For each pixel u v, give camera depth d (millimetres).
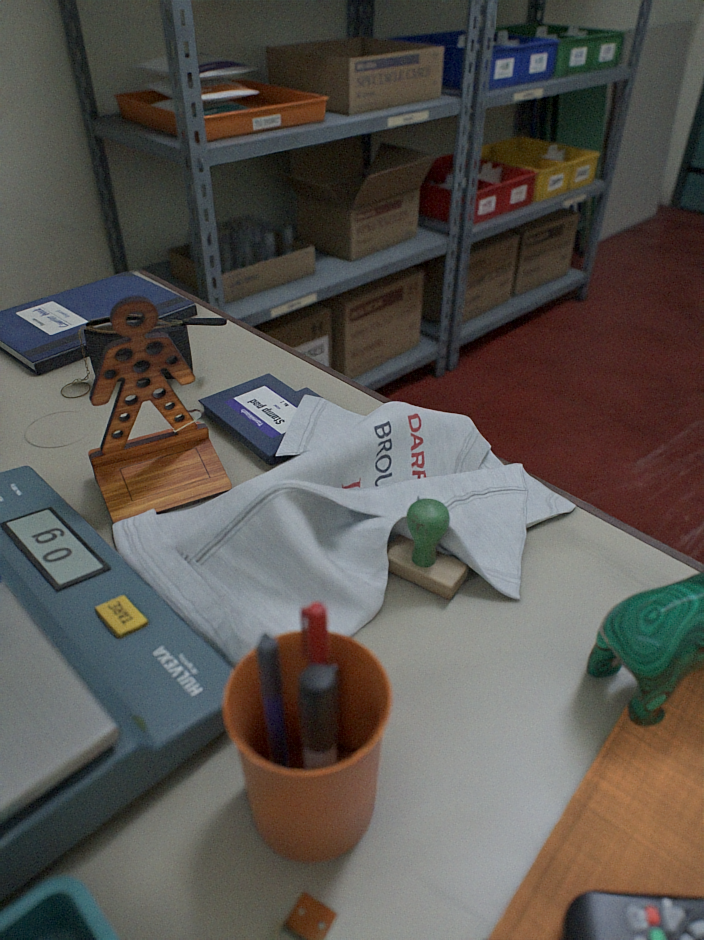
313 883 345
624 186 3450
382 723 310
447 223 2229
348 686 363
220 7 1753
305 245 1857
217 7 1747
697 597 386
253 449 626
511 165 2416
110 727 335
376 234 1983
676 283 3070
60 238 1728
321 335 1962
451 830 367
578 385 2354
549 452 2044
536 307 2850
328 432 630
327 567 474
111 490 564
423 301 2463
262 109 1494
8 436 648
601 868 350
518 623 478
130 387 524
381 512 530
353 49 1972
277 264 1777
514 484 589
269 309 1712
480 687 437
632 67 2379
